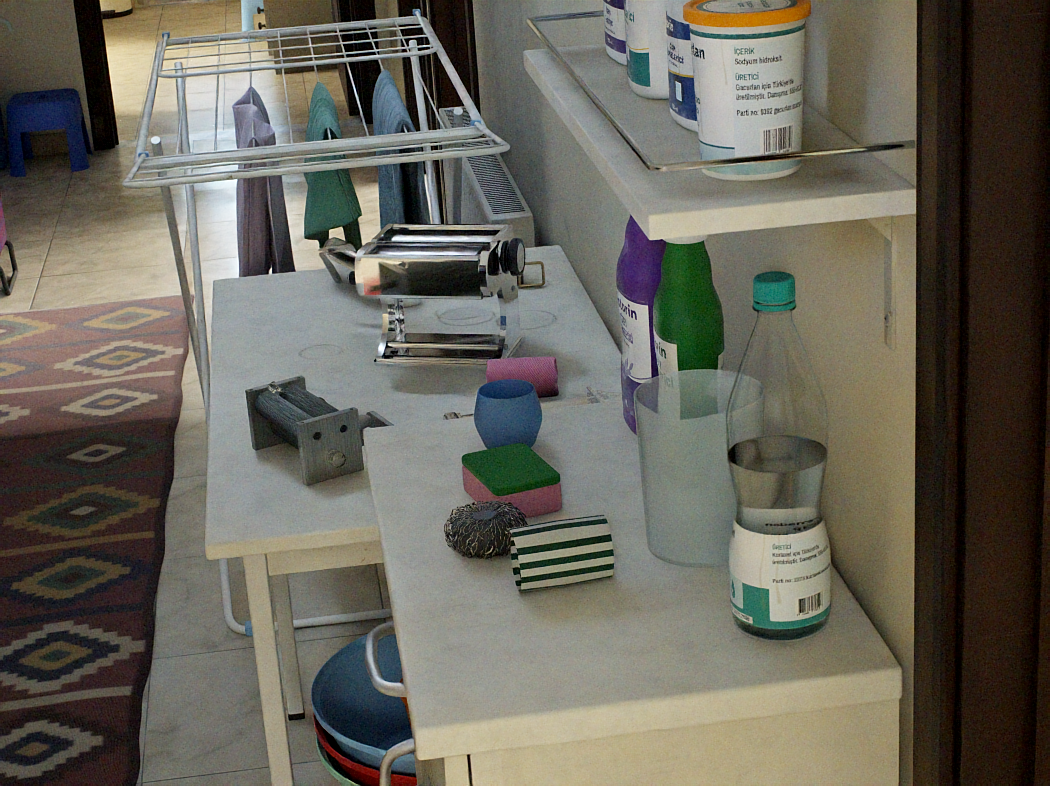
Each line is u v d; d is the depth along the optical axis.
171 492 4.238
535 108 3.377
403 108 3.355
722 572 1.666
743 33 1.369
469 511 1.738
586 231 2.944
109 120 7.315
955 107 1.254
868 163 1.437
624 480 1.862
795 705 1.492
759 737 1.510
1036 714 1.392
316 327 2.826
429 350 2.673
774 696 1.487
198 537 4.010
